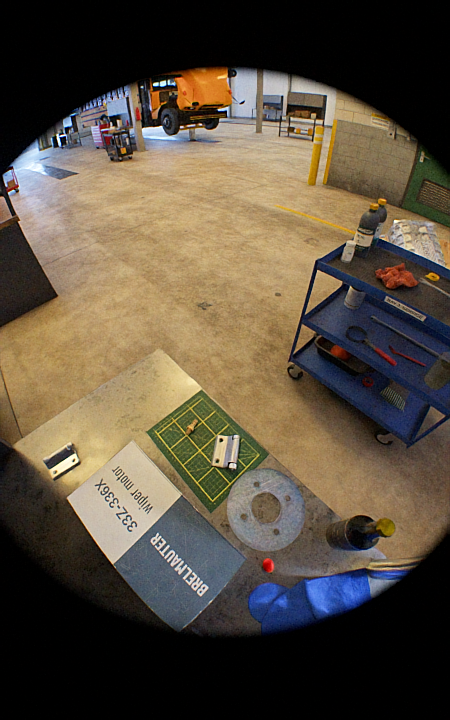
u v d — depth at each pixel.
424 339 1.236
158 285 2.478
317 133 3.975
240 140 9.033
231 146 7.992
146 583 0.337
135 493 0.427
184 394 0.663
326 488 1.261
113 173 5.943
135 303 2.299
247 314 2.165
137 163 6.611
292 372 1.675
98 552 0.430
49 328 2.114
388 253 1.176
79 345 1.969
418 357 1.159
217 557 0.363
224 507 0.488
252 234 3.180
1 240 1.784
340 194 4.344
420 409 1.329
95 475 0.446
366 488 1.247
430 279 1.031
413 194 3.696
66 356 1.895
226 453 0.548
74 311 2.254
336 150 4.199
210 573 0.348
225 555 0.365
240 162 6.122
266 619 0.354
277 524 0.462
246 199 4.093
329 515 0.470
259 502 0.493
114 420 0.617
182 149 7.868
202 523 0.396
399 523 1.118
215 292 2.381
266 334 2.003
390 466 1.313
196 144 8.551
